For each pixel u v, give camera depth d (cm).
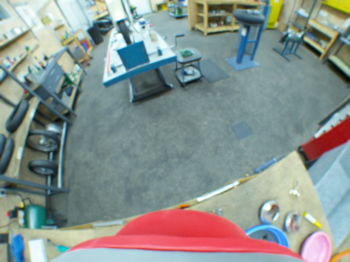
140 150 135.3
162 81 173.9
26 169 94.3
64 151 149.9
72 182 125.1
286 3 203.2
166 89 171.5
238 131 129.8
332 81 145.6
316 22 139.8
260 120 131.8
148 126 148.8
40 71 133.0
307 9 157.3
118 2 53.3
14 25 75.3
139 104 168.3
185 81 161.8
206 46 226.2
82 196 115.5
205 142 129.6
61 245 23.7
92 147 146.0
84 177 127.0
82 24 346.4
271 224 23.2
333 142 57.0
